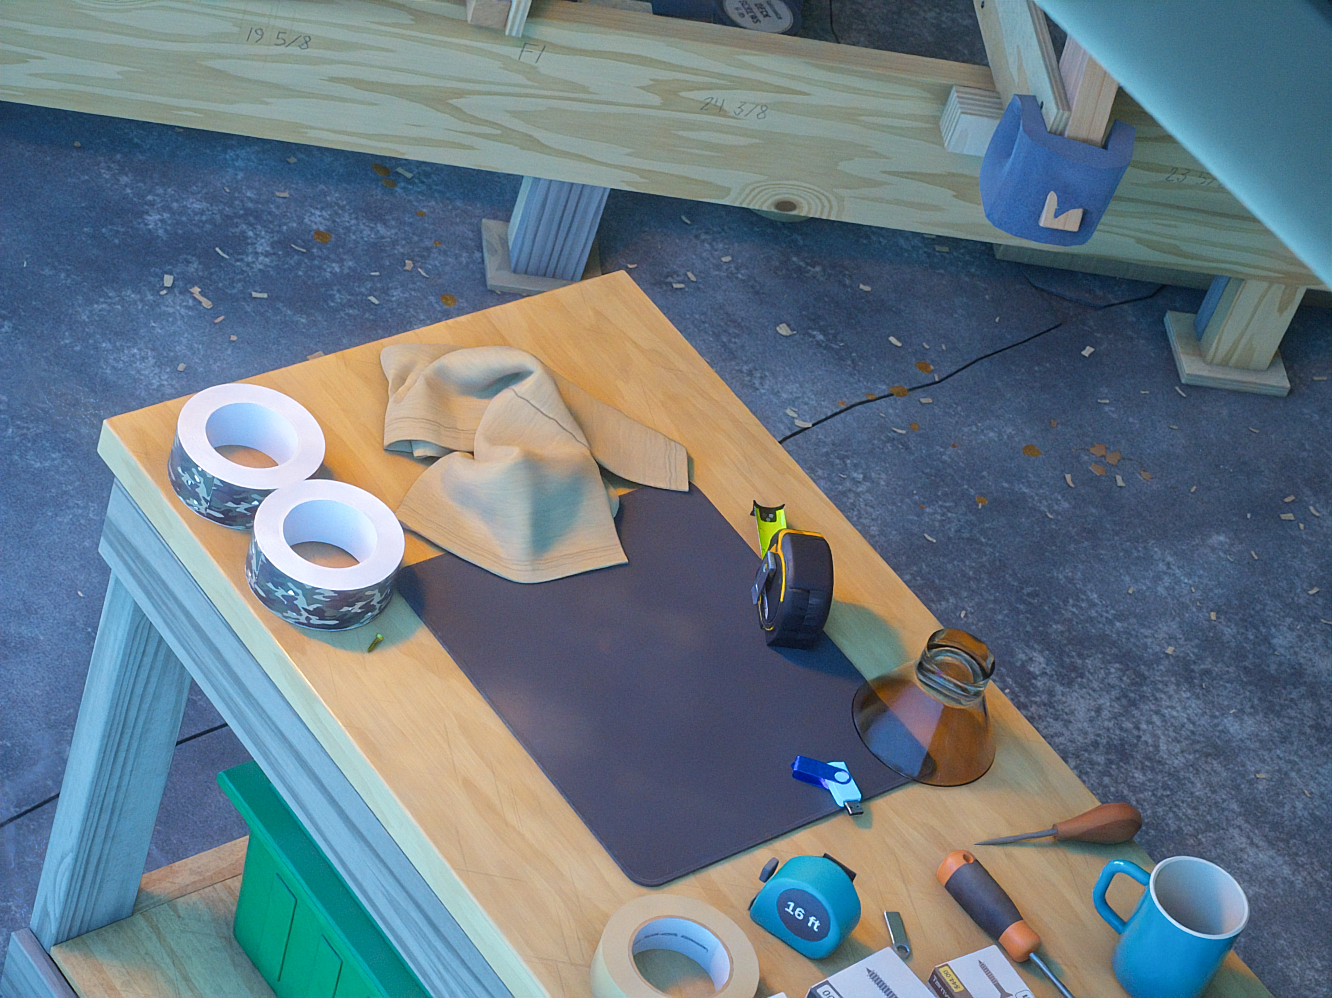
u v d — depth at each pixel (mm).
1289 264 4823
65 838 3385
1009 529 4624
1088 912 2983
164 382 4403
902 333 4841
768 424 4642
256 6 4360
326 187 4737
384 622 3000
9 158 4612
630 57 4472
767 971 2847
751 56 4491
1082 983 2926
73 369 4376
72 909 3448
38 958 3470
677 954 2835
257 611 2971
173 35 4377
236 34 4386
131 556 3103
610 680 3016
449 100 4488
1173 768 4400
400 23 4400
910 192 4668
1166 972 2894
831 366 4755
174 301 4508
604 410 3226
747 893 2898
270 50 4407
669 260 4818
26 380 4342
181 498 3034
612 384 3281
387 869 2908
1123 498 4726
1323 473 4871
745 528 3195
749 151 4594
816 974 2859
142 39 4376
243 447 3099
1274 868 4327
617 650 3043
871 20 5326
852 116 4573
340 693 2932
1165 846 4304
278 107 4468
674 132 4560
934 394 4771
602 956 2767
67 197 4589
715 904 2881
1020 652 4471
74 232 4547
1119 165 4361
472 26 4414
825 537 3214
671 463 3211
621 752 2963
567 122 4531
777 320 4791
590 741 2962
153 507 3051
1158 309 5026
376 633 2981
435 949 2883
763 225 4923
